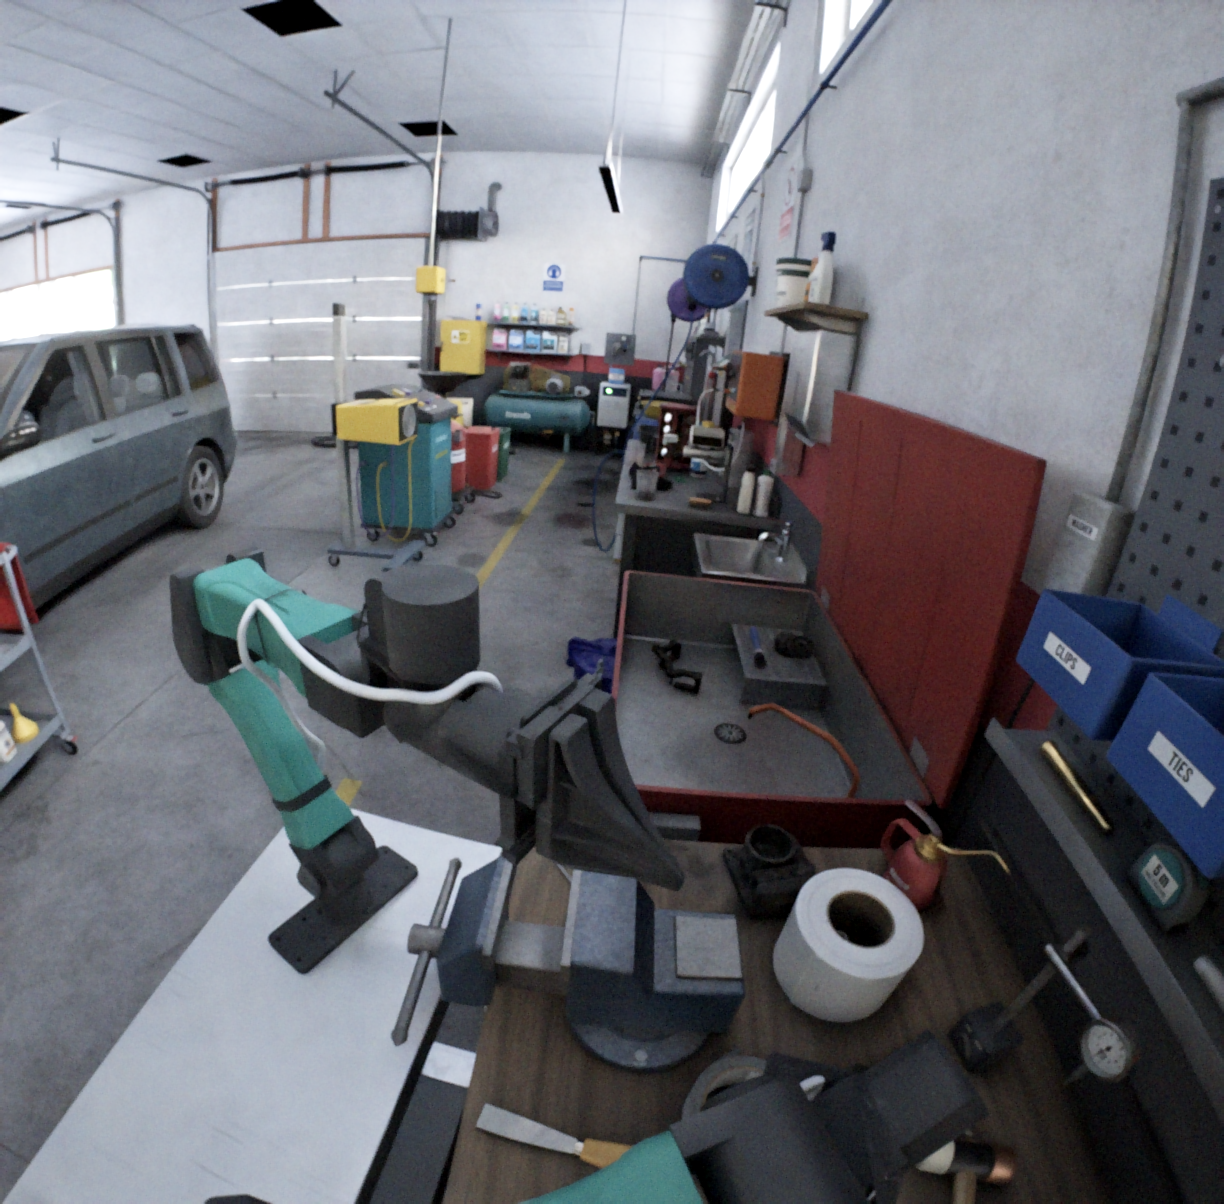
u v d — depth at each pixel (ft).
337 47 10.927
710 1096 1.585
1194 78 1.178
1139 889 1.289
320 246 22.420
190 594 1.487
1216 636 1.332
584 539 15.113
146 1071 1.276
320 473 19.376
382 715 1.230
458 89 14.409
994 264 2.799
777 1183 0.528
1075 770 1.761
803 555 6.506
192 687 7.751
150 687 7.569
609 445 25.492
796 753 4.299
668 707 4.729
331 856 1.776
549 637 10.332
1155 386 1.704
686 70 12.556
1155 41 1.289
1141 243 1.672
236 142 17.042
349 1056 1.529
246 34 9.398
